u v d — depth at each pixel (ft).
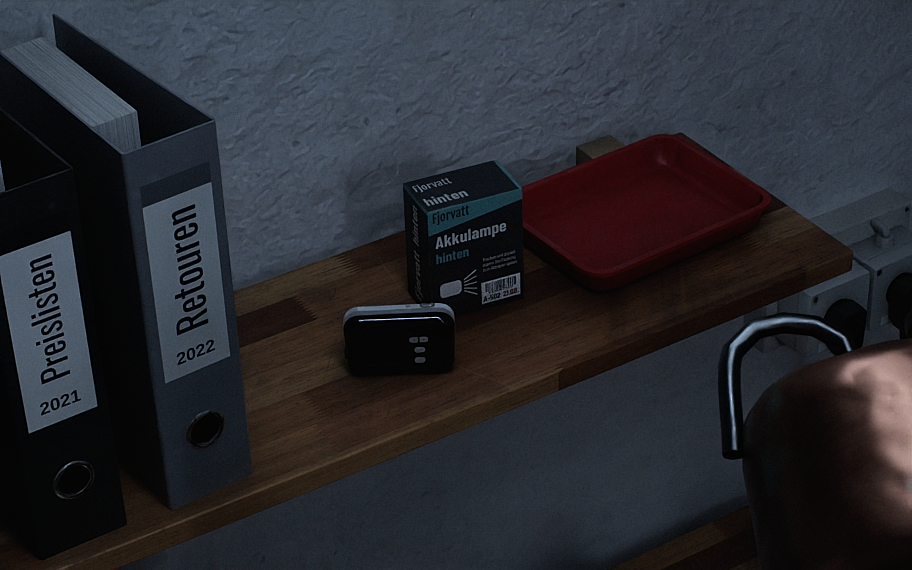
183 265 5.106
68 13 5.631
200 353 5.263
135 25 5.757
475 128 6.600
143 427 5.386
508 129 6.676
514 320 6.088
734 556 7.785
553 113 6.743
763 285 6.195
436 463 7.198
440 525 7.364
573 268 6.187
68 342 5.031
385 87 6.339
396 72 6.334
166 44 5.839
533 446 7.434
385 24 6.224
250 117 6.119
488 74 6.531
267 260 6.401
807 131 7.425
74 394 5.113
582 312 6.111
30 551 5.327
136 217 4.958
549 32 6.574
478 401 5.787
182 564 6.788
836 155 7.555
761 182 7.417
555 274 6.270
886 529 2.782
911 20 7.430
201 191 5.037
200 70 5.958
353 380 5.878
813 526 2.838
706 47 6.965
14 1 5.529
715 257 6.320
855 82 7.431
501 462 7.379
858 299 7.548
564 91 6.720
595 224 6.467
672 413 7.771
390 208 6.566
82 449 5.207
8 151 5.099
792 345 7.586
